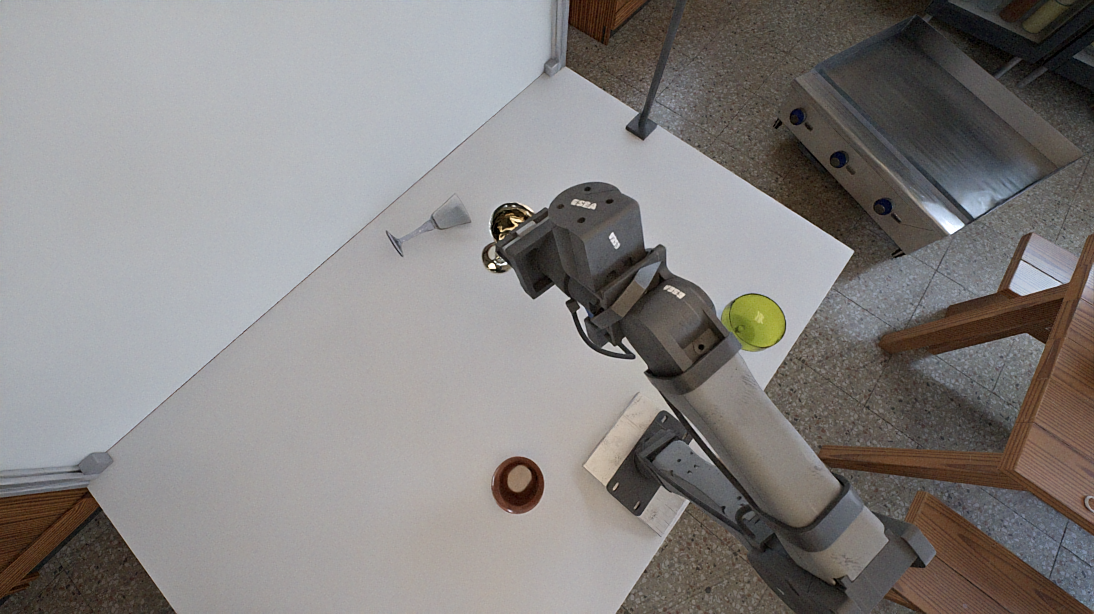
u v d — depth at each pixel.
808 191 1.844
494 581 0.644
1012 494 1.419
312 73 0.566
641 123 0.932
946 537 0.975
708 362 0.272
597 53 2.126
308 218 0.727
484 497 0.685
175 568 0.646
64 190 0.436
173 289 0.610
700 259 0.841
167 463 0.699
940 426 1.497
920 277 1.703
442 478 0.695
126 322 0.585
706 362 0.272
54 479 0.625
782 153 1.916
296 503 0.679
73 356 0.556
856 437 1.481
